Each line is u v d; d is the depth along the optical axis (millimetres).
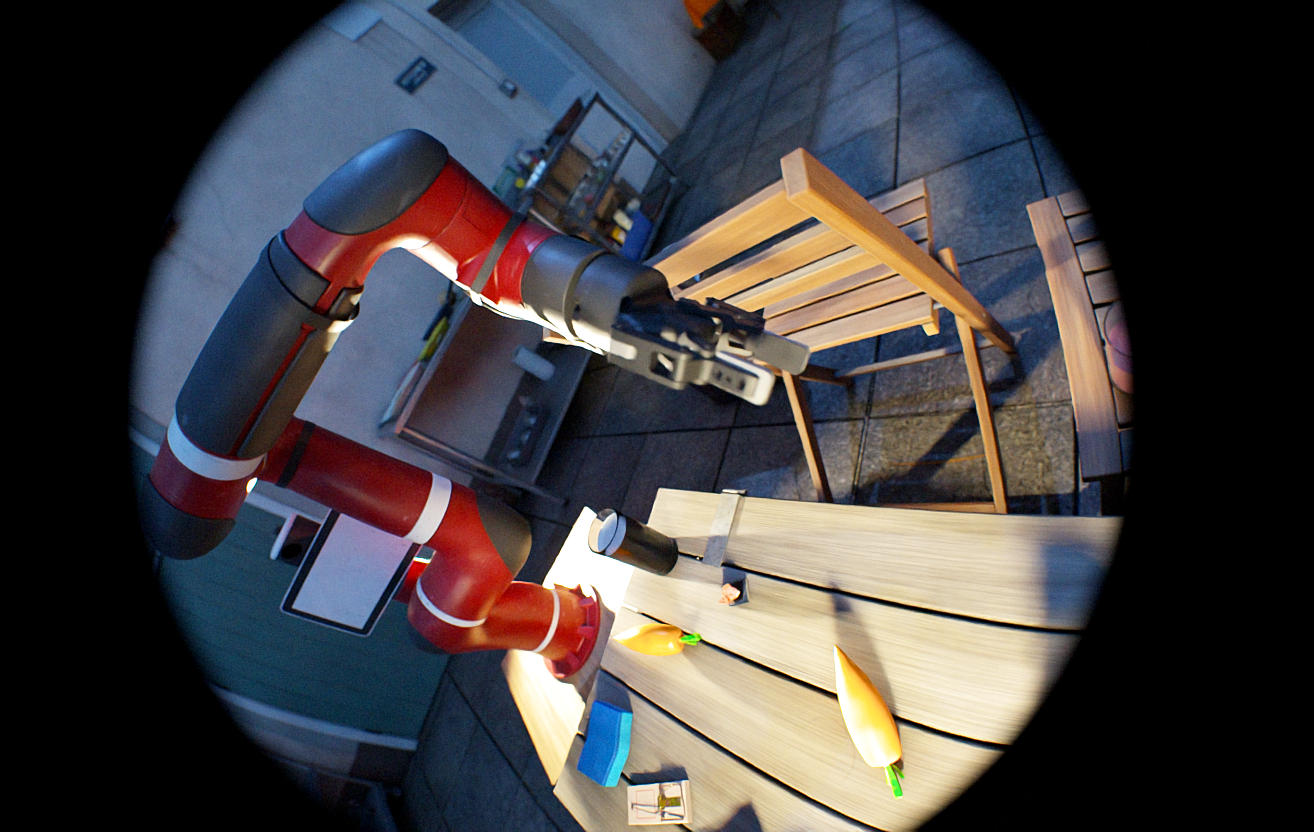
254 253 1877
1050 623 306
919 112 1521
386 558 717
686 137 3615
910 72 1675
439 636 674
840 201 347
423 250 344
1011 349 859
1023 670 305
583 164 3068
